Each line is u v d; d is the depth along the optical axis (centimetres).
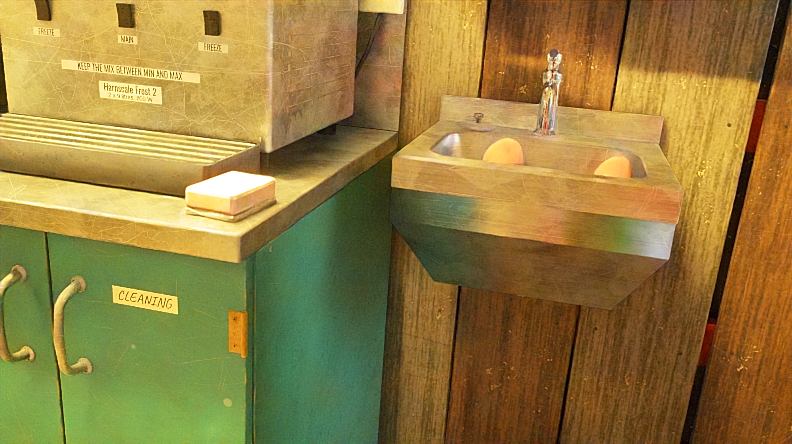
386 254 141.4
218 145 93.3
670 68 122.0
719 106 121.8
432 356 149.7
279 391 92.4
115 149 87.1
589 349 140.4
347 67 123.6
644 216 94.7
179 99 98.2
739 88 120.2
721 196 125.9
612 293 110.1
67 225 79.2
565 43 125.2
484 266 111.9
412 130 136.7
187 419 85.5
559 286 112.4
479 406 150.3
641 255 96.5
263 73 94.0
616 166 112.3
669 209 93.6
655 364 137.9
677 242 130.1
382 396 155.6
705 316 132.7
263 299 82.8
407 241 109.9
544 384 145.1
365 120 137.7
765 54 117.8
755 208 125.1
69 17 98.8
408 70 133.6
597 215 96.4
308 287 97.9
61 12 98.9
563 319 140.0
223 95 96.3
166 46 96.4
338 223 107.2
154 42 96.7
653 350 137.1
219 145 93.3
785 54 117.1
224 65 95.0
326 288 105.9
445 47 130.6
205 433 85.4
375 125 137.4
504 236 100.7
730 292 130.3
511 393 147.6
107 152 85.8
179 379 84.0
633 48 122.6
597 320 138.2
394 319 149.4
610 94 125.8
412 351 150.5
